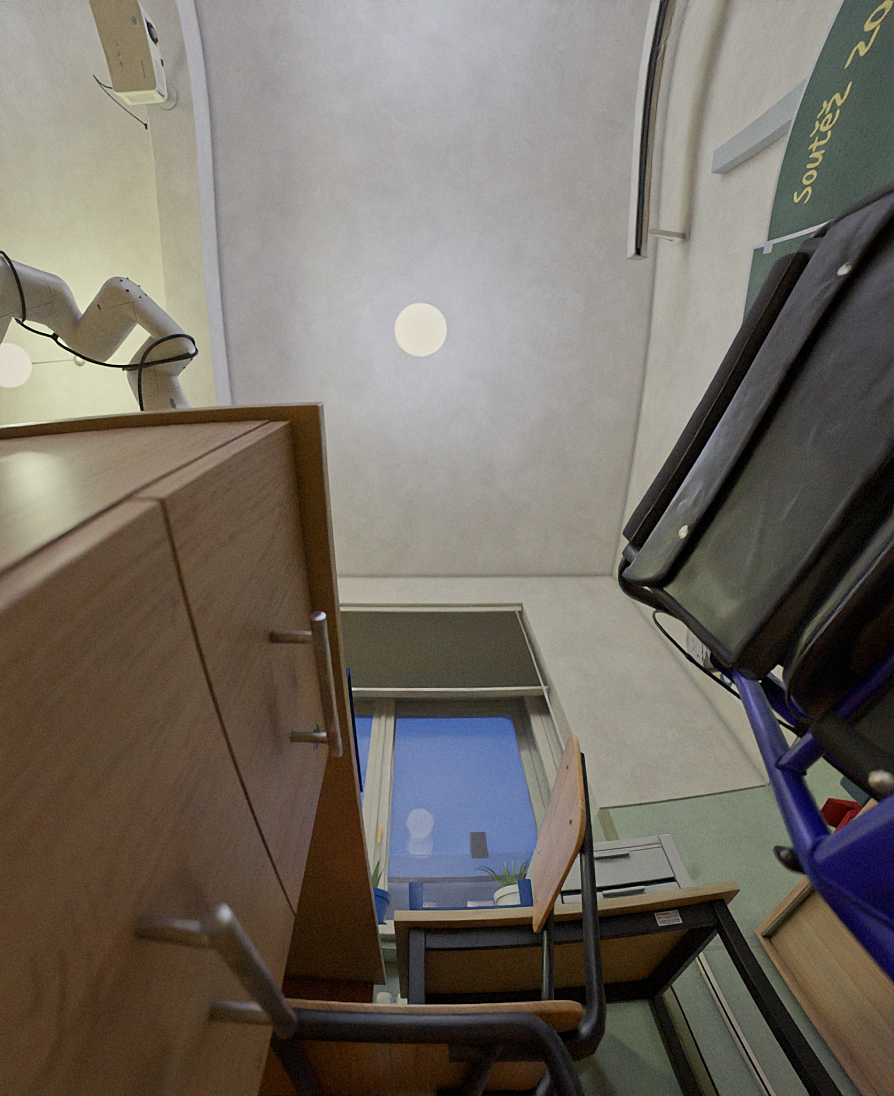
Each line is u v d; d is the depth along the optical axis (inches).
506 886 52.67
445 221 94.27
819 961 36.10
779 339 13.95
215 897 8.14
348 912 30.20
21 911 3.78
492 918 28.66
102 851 5.07
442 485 120.95
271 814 12.24
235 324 103.84
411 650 103.54
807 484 11.59
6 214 90.20
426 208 93.07
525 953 31.98
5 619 3.97
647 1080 36.54
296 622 15.92
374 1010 12.57
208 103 81.87
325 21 76.21
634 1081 36.47
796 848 8.66
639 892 32.44
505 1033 11.46
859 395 10.56
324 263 98.28
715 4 68.10
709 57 68.82
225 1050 7.77
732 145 61.60
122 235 93.64
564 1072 10.59
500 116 83.91
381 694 90.48
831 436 11.13
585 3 74.73
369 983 37.56
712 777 64.67
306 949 34.13
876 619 9.40
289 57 78.79
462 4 74.98
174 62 73.01
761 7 59.47
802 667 10.43
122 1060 5.08
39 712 4.34
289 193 91.35
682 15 75.41
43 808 4.20
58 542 5.67
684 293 86.15
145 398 27.59
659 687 86.16
